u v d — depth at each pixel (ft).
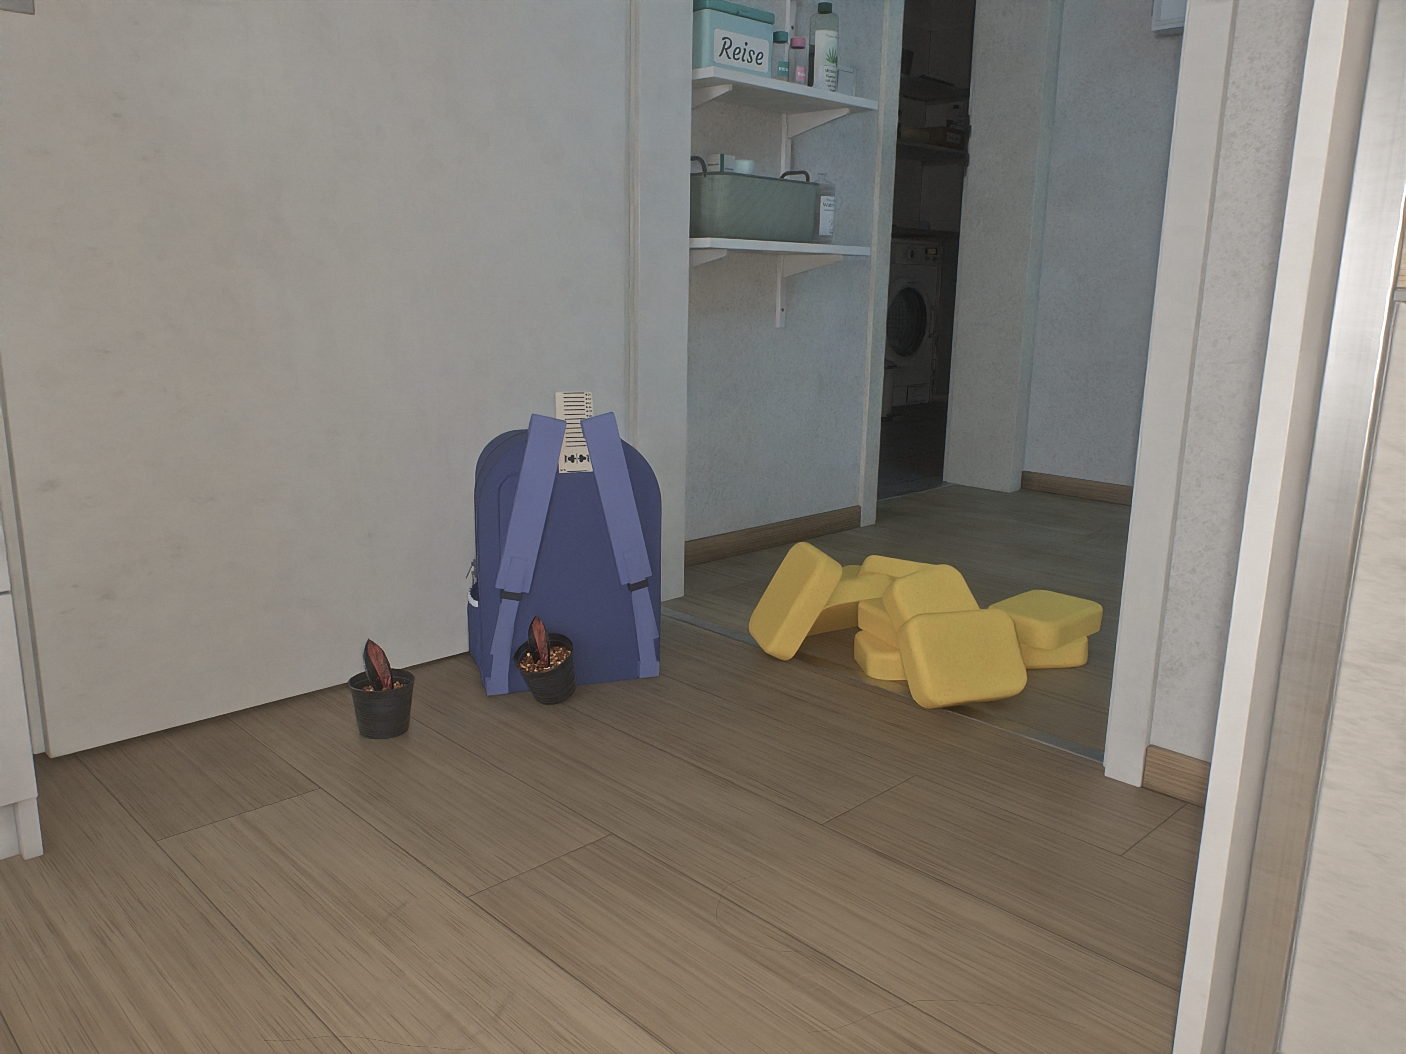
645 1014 3.041
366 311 5.139
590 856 3.870
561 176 5.786
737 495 8.126
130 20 4.241
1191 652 4.300
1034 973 3.257
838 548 8.469
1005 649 5.342
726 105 7.369
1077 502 10.483
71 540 4.412
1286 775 2.267
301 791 4.315
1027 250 10.400
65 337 4.271
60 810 4.127
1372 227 2.016
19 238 4.106
